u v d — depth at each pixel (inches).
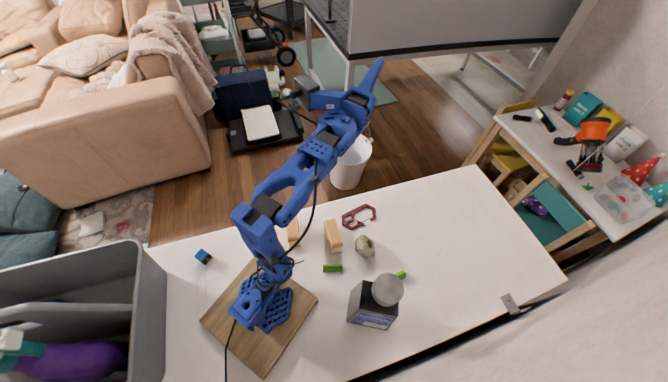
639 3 30.36
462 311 17.77
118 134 43.83
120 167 49.14
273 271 14.63
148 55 43.31
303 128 65.04
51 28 67.95
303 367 15.83
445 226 22.00
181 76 49.55
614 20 34.57
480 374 8.89
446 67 94.13
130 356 12.18
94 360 11.68
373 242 20.30
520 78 91.14
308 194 12.00
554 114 44.97
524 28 46.15
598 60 38.98
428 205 23.33
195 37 59.11
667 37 28.41
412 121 73.70
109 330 15.16
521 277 19.15
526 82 89.50
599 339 6.51
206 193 57.92
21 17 73.56
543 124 43.32
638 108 35.02
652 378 3.43
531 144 39.97
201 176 60.99
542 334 10.33
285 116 71.03
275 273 14.94
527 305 22.55
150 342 14.51
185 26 56.10
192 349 16.34
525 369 7.28
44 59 53.67
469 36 44.64
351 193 57.94
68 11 64.02
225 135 69.88
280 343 16.14
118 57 58.94
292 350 16.42
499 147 51.75
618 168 37.03
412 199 23.74
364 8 35.90
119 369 13.04
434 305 18.07
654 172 34.75
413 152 65.94
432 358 16.77
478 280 19.10
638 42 32.31
